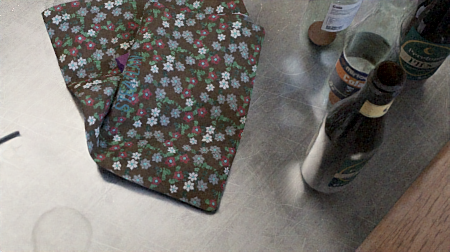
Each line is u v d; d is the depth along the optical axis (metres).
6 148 0.698
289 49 0.726
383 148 0.685
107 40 0.731
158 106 0.684
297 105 0.704
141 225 0.666
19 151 0.697
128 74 0.676
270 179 0.678
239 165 0.684
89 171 0.687
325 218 0.663
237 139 0.691
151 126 0.696
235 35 0.711
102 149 0.680
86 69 0.722
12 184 0.685
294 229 0.660
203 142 0.689
